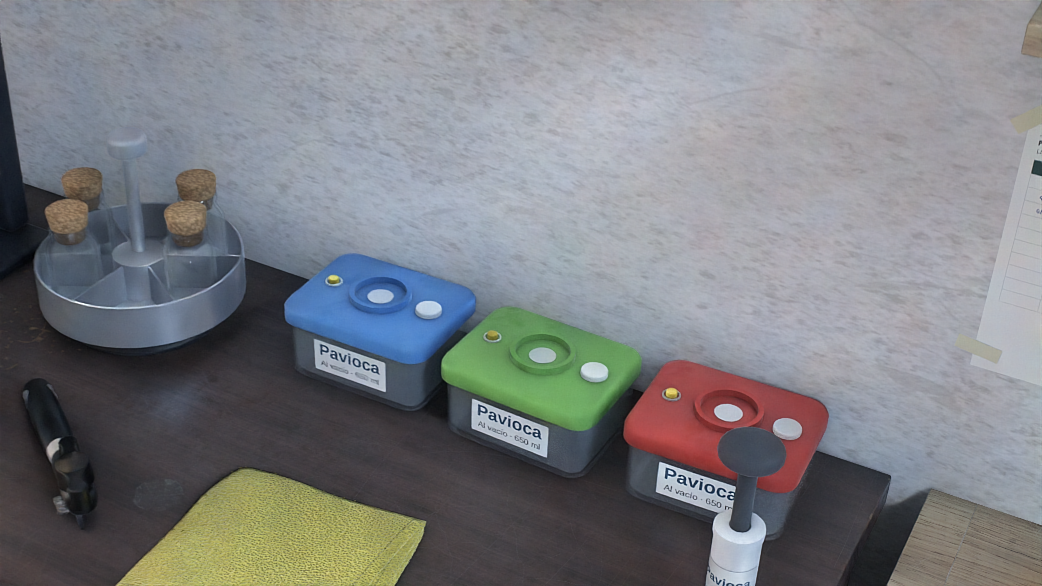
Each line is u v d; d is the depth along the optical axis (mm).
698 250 1172
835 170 1080
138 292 1299
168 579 1034
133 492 1129
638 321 1234
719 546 963
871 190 1074
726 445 927
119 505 1115
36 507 1109
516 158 1215
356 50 1241
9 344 1287
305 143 1319
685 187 1149
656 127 1136
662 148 1143
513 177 1225
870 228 1089
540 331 1198
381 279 1260
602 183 1185
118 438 1183
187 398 1232
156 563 1050
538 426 1146
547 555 1088
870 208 1081
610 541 1103
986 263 1057
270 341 1307
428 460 1176
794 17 1039
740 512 951
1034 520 1140
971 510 1149
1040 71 973
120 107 1412
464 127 1225
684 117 1120
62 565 1058
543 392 1138
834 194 1090
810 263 1128
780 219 1122
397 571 1059
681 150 1135
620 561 1085
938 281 1082
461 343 1189
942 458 1154
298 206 1361
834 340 1150
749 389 1151
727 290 1176
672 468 1109
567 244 1232
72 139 1468
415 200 1289
